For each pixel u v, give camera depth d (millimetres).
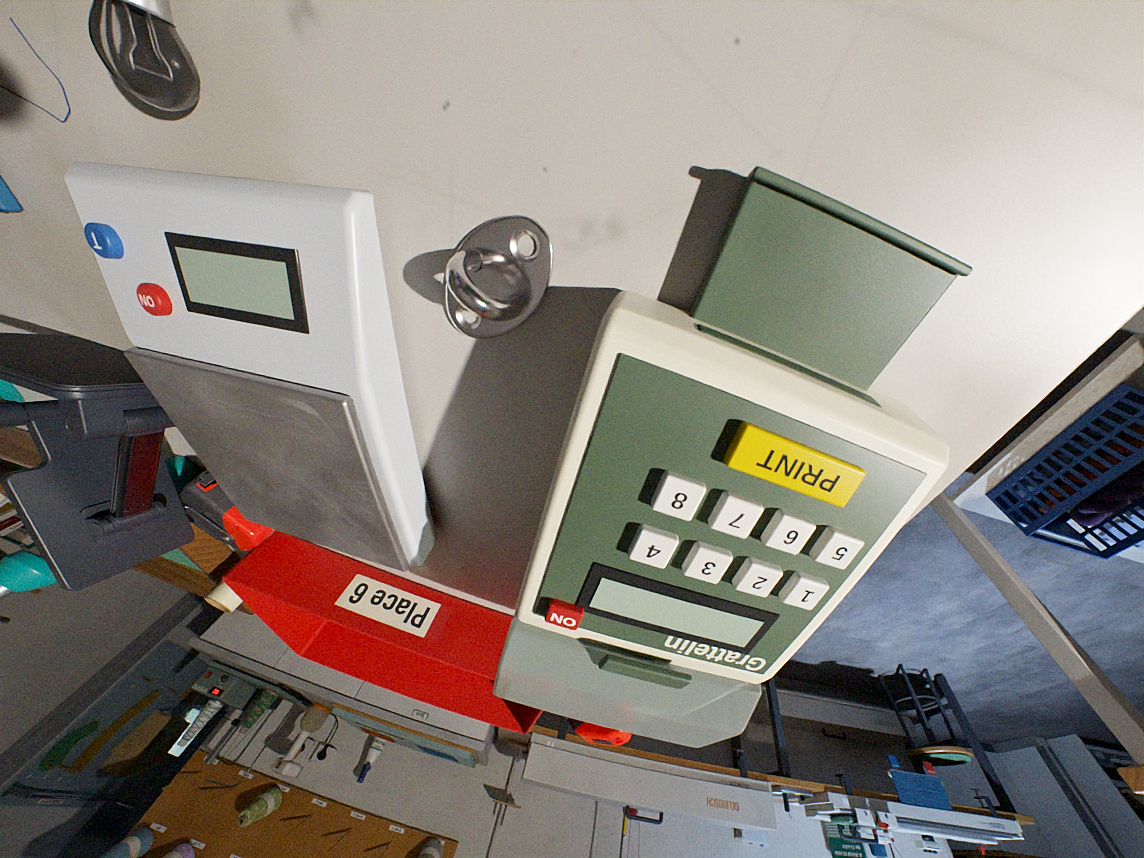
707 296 106
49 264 148
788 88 78
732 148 88
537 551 126
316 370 126
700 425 100
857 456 99
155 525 194
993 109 72
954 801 2412
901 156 82
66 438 155
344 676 1312
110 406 137
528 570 131
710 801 1235
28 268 152
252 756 1393
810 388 97
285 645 1336
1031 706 2066
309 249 105
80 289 155
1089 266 86
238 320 119
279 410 133
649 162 94
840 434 98
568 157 96
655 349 94
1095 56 63
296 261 106
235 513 221
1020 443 801
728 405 97
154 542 193
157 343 131
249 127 101
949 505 932
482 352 143
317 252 105
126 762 1787
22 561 161
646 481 109
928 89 73
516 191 104
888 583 1484
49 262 147
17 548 1314
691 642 137
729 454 100
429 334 141
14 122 108
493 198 106
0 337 145
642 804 1194
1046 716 2136
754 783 1314
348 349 120
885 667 1982
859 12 67
